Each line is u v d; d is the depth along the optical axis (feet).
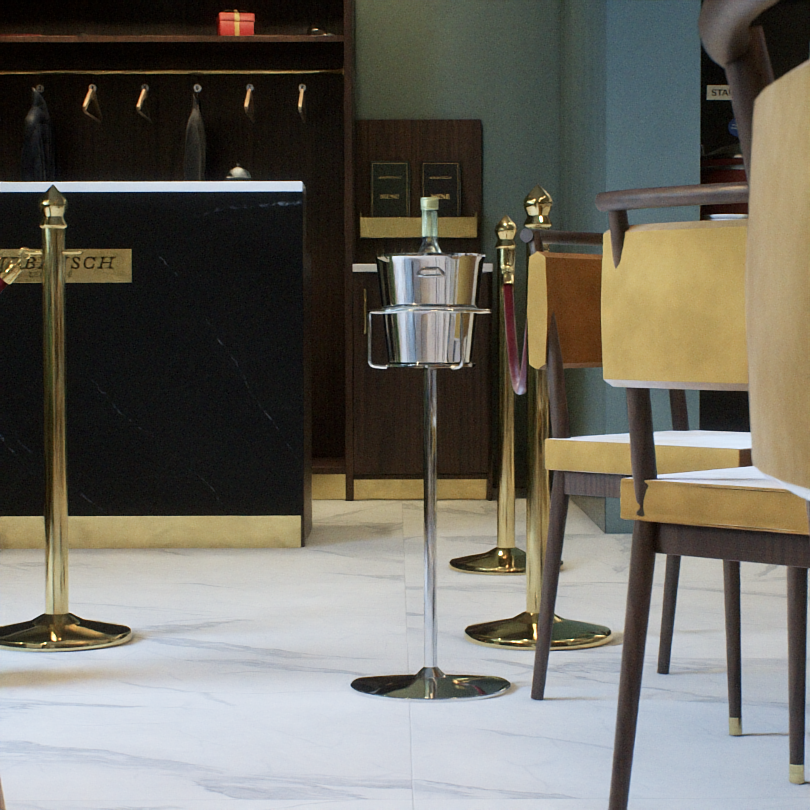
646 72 21.069
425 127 26.864
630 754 8.698
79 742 10.754
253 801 9.421
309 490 21.218
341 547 20.027
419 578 17.593
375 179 26.744
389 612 15.538
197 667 13.082
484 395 25.168
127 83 26.825
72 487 19.878
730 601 10.882
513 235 18.094
